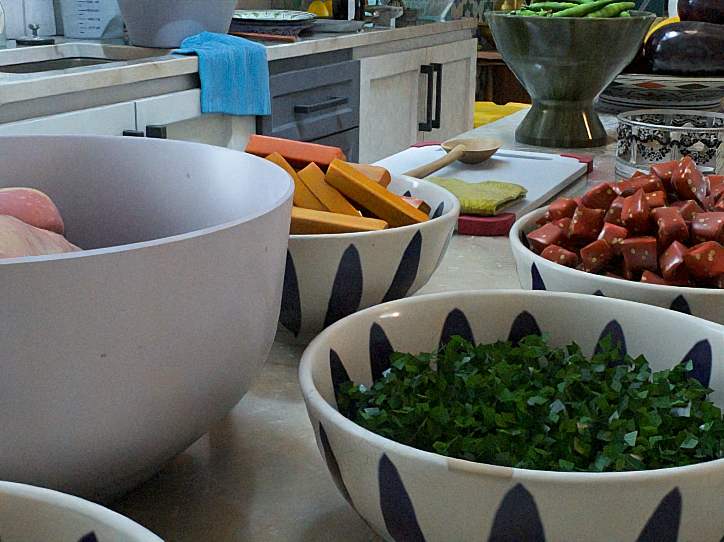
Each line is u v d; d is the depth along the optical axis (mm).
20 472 307
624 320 381
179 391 323
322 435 297
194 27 2039
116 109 1724
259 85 2095
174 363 317
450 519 268
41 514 238
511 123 1208
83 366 298
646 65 1264
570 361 359
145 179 462
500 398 330
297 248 465
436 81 2884
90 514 233
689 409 317
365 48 2563
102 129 1699
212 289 320
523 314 392
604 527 258
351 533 353
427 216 509
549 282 435
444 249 516
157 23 2026
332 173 503
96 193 468
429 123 2857
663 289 400
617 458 279
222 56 1970
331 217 489
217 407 345
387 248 476
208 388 333
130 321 301
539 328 391
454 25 3017
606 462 287
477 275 637
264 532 353
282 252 363
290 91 2223
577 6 1018
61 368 295
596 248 430
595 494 252
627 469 280
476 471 256
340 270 473
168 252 302
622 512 255
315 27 2510
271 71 2184
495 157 953
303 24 2375
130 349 305
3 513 240
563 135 1057
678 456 309
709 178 500
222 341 332
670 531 262
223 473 392
